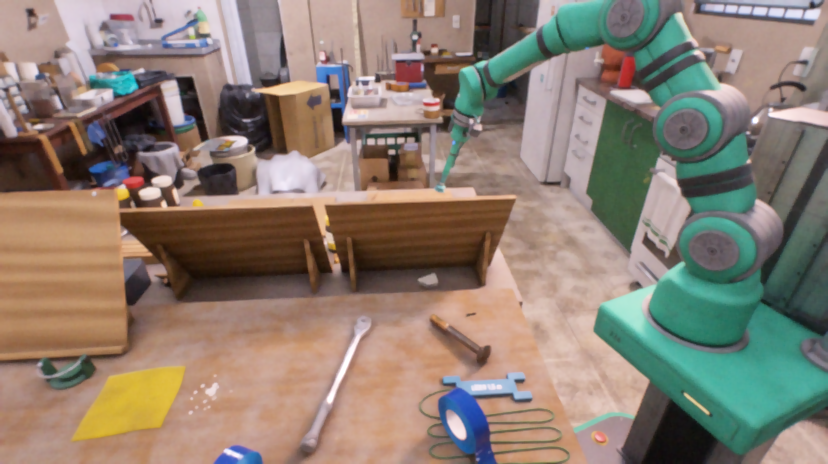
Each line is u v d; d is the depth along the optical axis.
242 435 0.723
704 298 0.715
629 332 0.800
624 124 2.621
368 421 0.743
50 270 0.870
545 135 3.450
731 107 0.642
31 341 0.875
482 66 0.967
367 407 0.767
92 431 0.733
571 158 3.392
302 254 1.125
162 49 4.072
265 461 0.683
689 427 1.081
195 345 0.903
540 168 3.591
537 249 2.804
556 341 2.092
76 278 0.873
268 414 0.757
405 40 4.740
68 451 0.704
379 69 4.877
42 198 0.862
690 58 0.662
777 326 0.797
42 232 0.865
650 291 0.888
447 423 0.707
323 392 0.796
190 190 3.650
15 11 3.299
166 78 3.872
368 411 0.760
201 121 4.500
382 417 0.749
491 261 1.222
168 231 0.997
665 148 0.705
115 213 0.870
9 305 0.870
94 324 0.880
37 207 0.863
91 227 0.870
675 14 0.670
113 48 3.994
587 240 2.895
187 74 4.212
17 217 0.862
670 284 0.760
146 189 1.458
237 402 0.779
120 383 0.819
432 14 4.614
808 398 0.668
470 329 0.935
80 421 0.751
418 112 2.703
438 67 4.508
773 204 0.810
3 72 2.801
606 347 2.055
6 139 2.472
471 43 4.794
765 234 0.658
